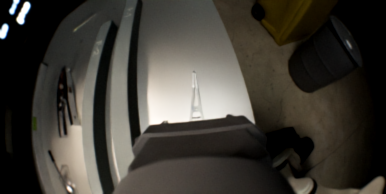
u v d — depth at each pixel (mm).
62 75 240
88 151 173
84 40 296
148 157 66
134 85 229
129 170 57
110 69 256
